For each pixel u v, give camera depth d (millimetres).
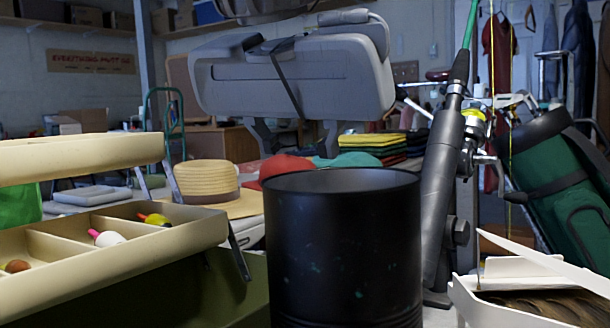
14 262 371
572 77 1893
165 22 6579
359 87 376
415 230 267
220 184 1112
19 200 1007
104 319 451
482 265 2084
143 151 478
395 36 5069
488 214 3831
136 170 553
